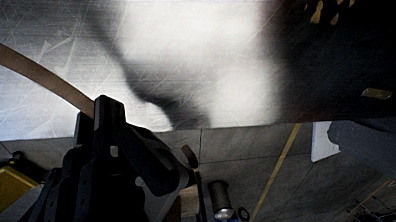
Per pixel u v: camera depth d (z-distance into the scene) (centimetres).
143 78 16.2
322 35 16.6
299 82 19.5
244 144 154.4
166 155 7.2
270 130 149.0
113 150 132.6
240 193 207.6
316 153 52.6
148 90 17.0
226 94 18.9
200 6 13.5
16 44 13.0
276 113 21.8
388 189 284.1
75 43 13.6
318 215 303.3
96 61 14.7
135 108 18.0
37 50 13.5
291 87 19.8
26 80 14.6
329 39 17.0
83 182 7.0
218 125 21.4
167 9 13.3
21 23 12.3
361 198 288.2
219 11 14.0
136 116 18.6
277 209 256.2
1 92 14.9
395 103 24.6
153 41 14.5
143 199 7.4
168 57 15.5
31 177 124.3
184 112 19.4
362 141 39.0
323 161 195.2
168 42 14.7
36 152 121.7
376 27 17.1
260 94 19.6
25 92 15.2
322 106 22.5
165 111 18.9
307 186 226.8
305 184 222.3
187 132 134.3
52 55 13.8
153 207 6.1
